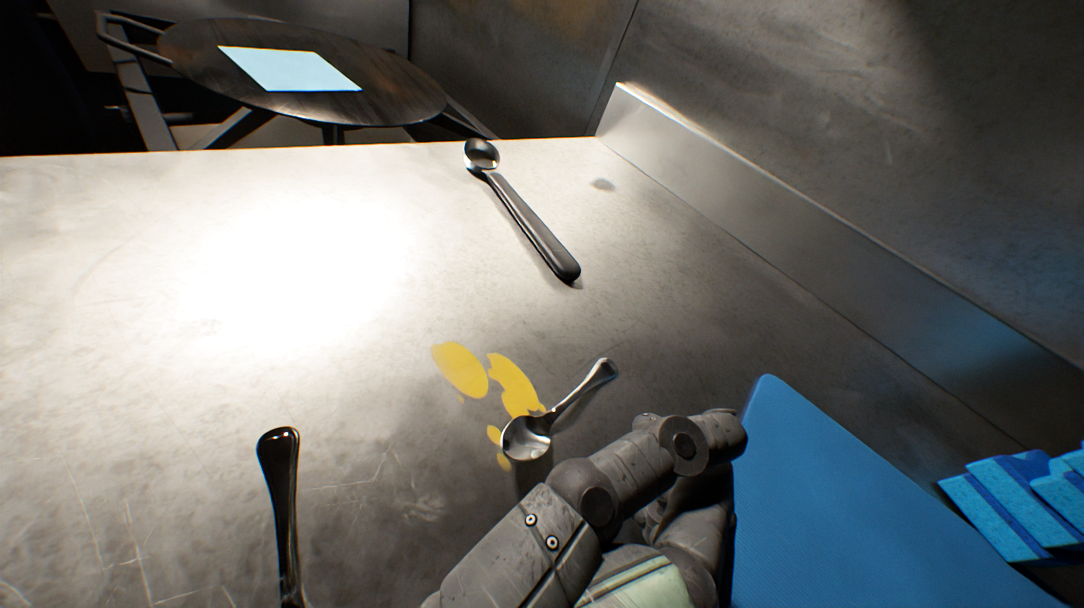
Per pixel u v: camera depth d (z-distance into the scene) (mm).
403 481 195
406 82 742
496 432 230
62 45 1843
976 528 304
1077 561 272
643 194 577
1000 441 408
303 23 893
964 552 277
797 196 491
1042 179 358
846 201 473
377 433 208
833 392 373
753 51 491
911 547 265
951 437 384
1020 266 387
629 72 627
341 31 953
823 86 452
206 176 304
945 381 444
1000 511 287
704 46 532
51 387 176
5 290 198
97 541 146
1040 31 332
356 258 294
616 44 625
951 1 362
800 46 455
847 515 266
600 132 683
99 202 255
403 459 203
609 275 391
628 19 596
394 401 223
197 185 294
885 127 425
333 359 230
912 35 387
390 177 388
